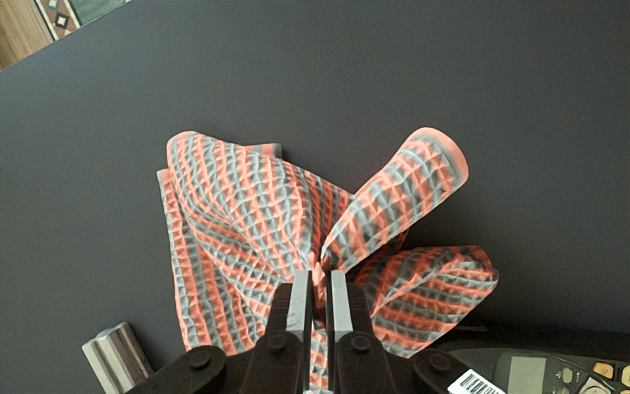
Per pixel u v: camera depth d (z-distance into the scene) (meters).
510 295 0.197
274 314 0.101
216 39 0.192
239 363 0.082
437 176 0.133
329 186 0.170
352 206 0.131
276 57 0.191
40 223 0.209
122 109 0.199
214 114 0.196
